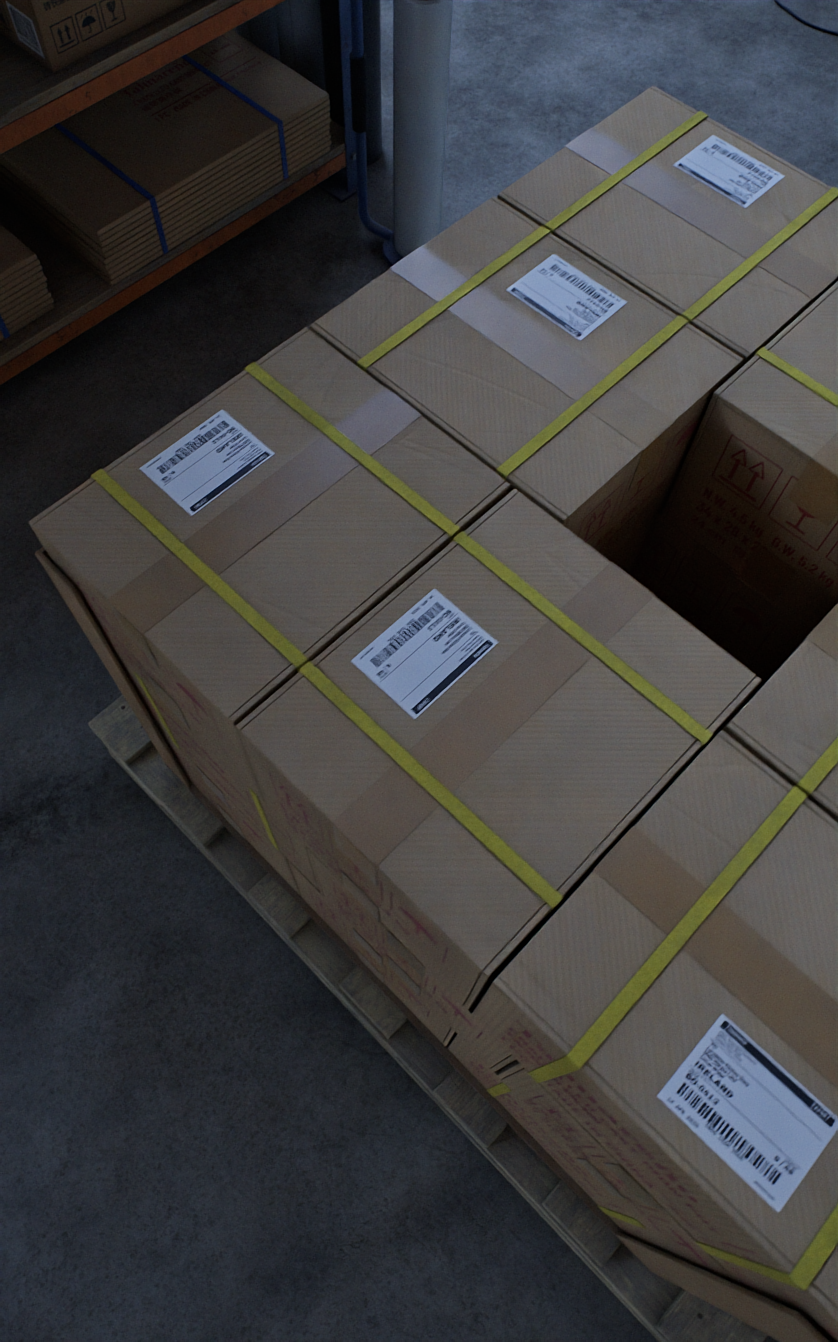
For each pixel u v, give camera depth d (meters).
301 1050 1.333
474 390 0.895
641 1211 0.882
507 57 2.352
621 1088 0.630
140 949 1.390
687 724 0.746
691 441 0.980
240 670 0.761
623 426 0.879
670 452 0.947
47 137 1.822
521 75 2.321
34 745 1.528
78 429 1.814
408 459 0.858
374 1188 1.259
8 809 1.480
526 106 2.268
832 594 0.964
